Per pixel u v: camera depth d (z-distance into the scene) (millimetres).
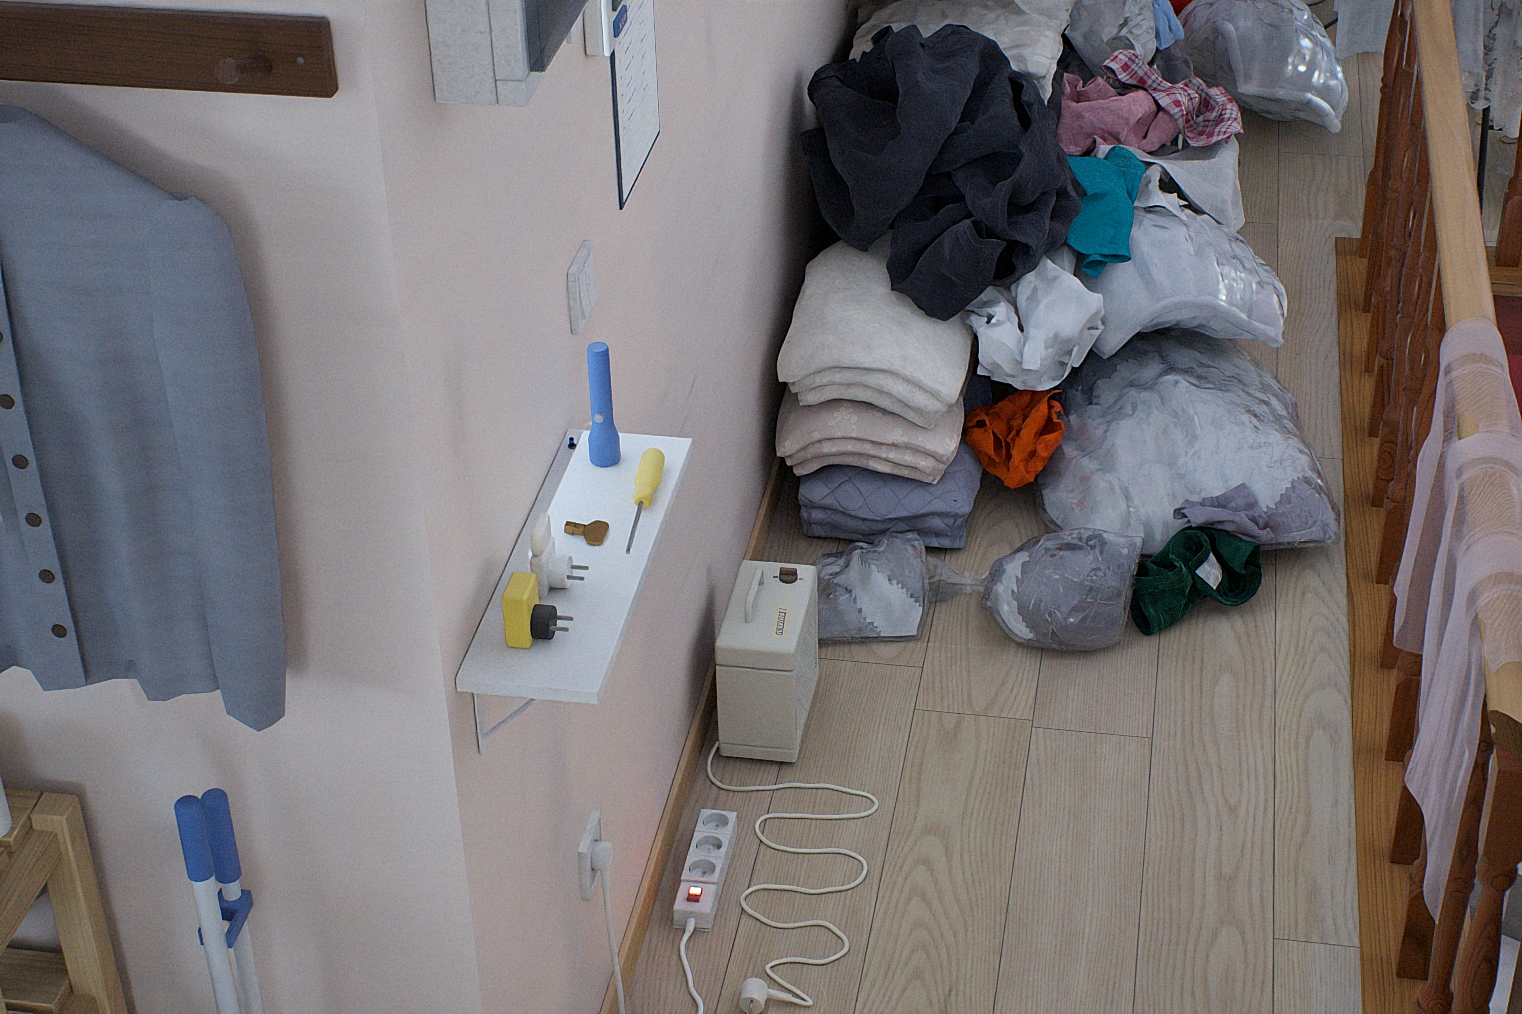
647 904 3543
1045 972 3469
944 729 3923
